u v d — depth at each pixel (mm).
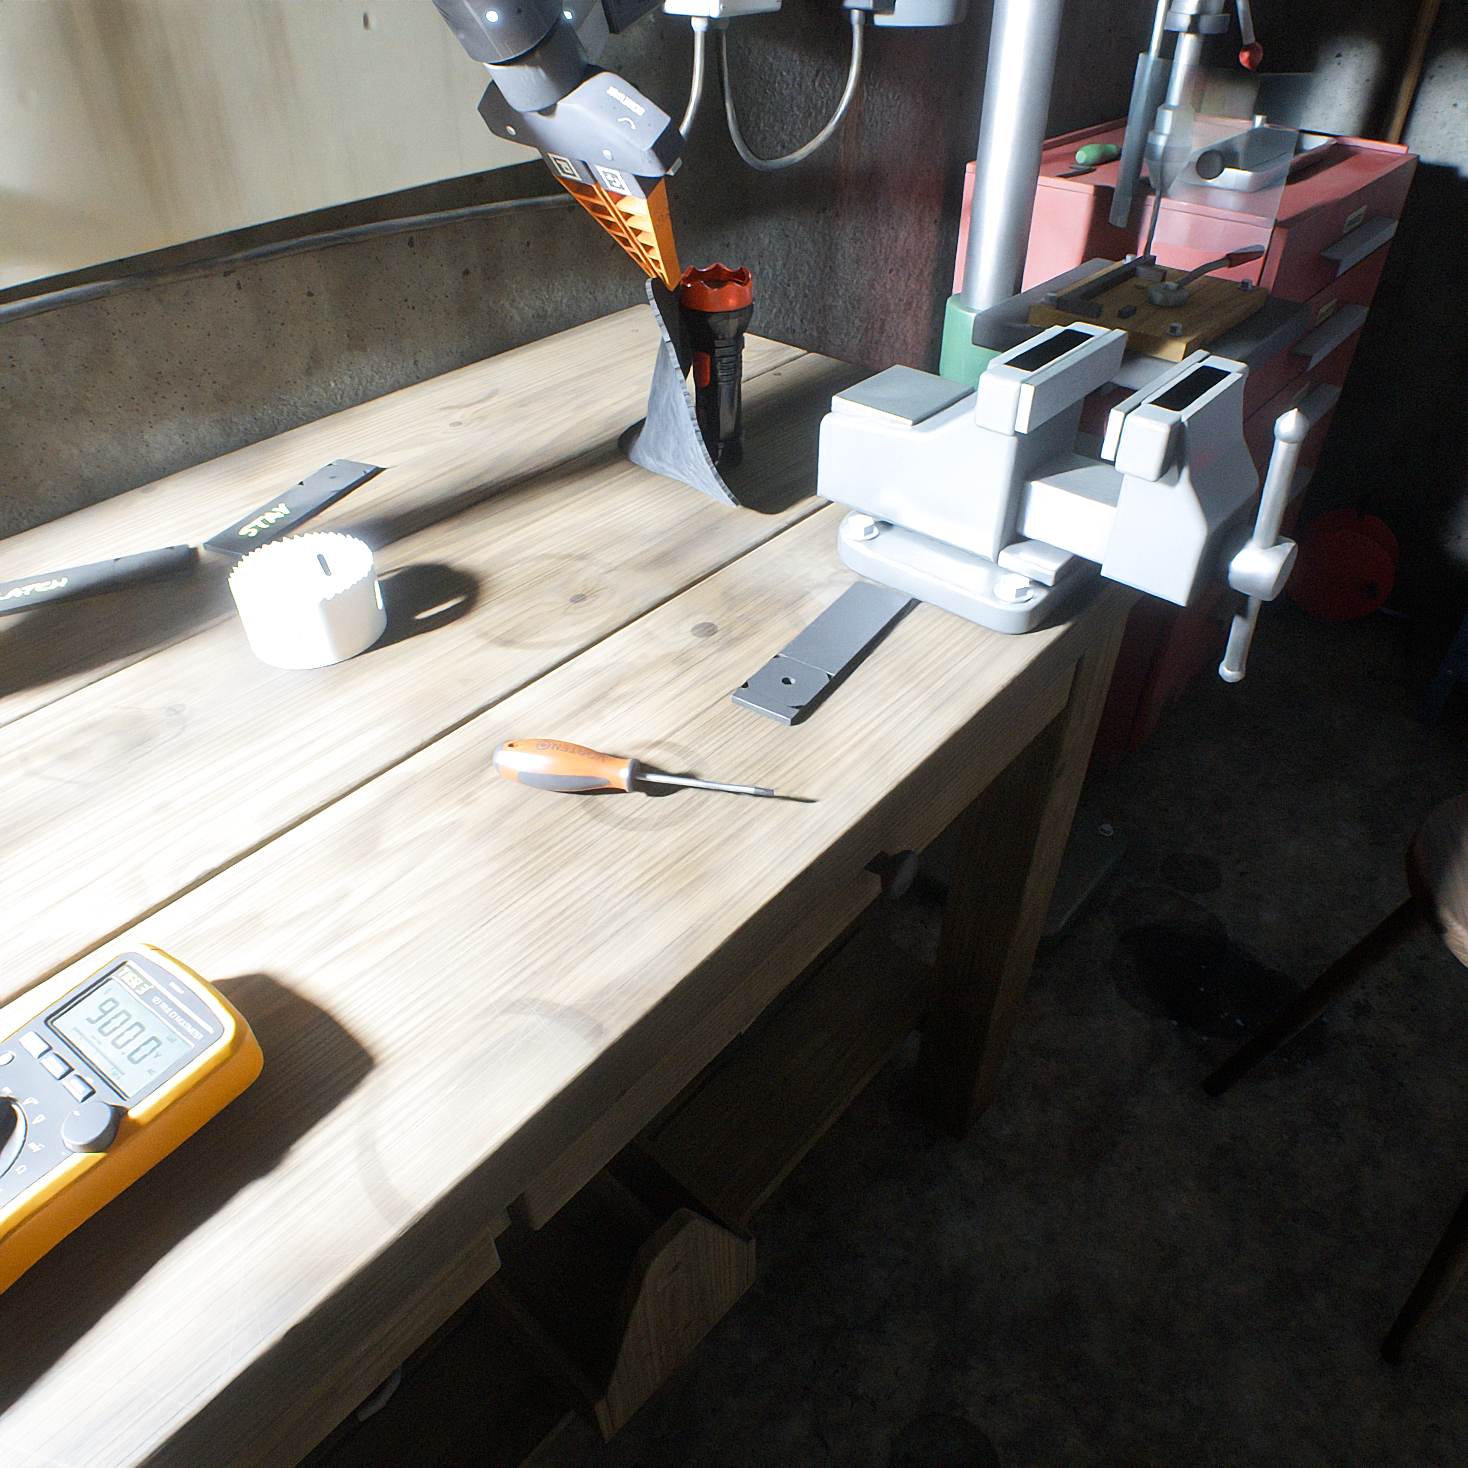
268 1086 422
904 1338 1175
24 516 781
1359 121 1947
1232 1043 1470
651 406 788
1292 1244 1249
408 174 882
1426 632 2258
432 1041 439
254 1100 417
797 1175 1328
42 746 587
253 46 747
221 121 753
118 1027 403
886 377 743
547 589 711
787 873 512
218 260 790
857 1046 1244
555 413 937
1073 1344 1167
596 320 1127
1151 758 1941
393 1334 481
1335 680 2124
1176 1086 1420
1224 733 1996
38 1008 406
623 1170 1115
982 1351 1163
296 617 619
